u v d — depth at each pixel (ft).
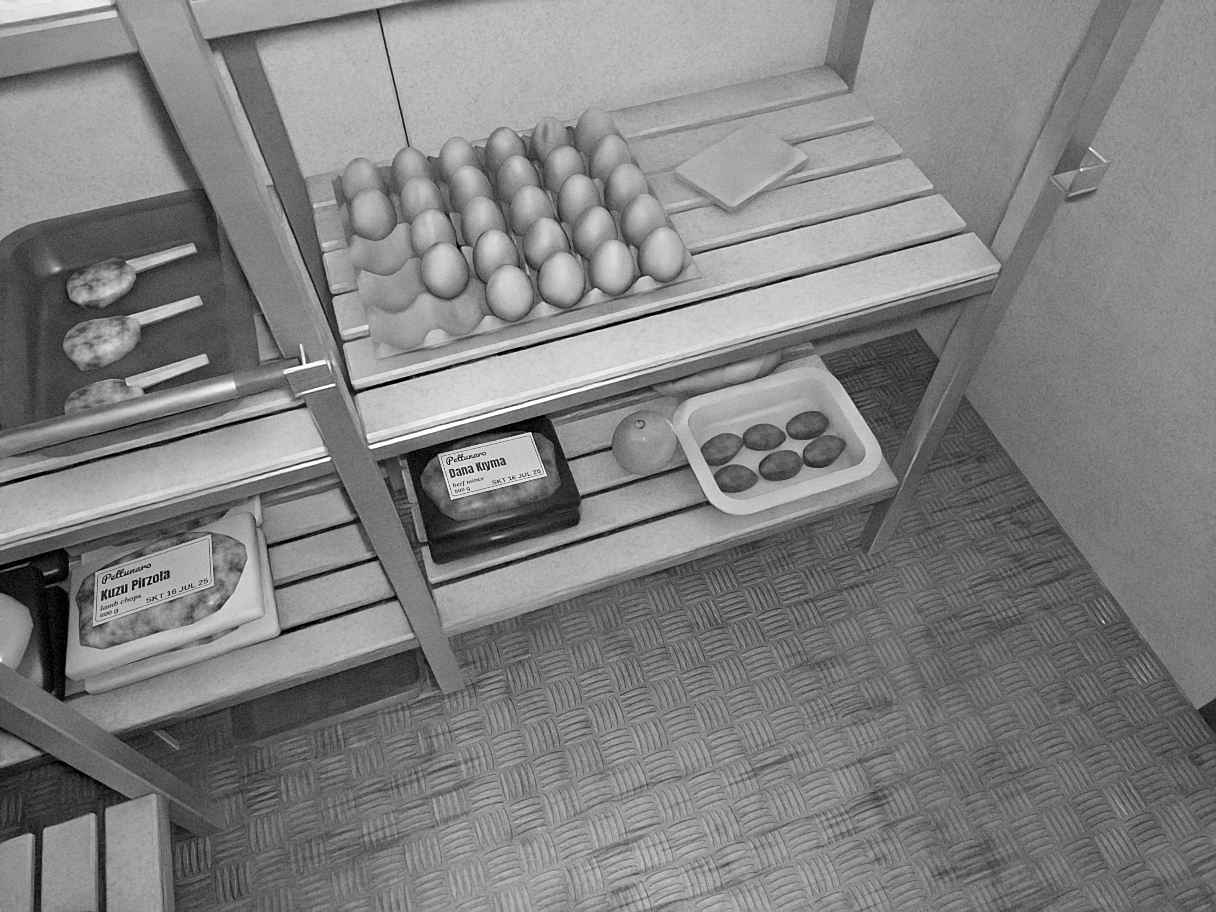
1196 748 3.780
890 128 3.856
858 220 2.893
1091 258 3.738
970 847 3.567
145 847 2.991
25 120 2.663
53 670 3.225
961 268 2.760
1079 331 3.922
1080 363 3.971
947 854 3.554
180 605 3.200
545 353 2.581
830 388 3.900
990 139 4.128
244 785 3.740
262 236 1.799
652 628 4.124
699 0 3.082
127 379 2.464
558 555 3.608
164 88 1.509
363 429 2.437
